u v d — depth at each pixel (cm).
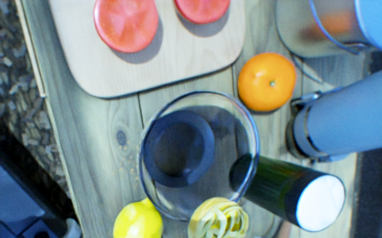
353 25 30.4
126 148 39.2
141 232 36.7
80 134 37.1
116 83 34.7
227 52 37.0
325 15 32.3
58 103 35.4
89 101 36.2
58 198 125.5
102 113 37.0
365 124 31.8
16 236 106.5
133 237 36.8
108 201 40.7
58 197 125.3
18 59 106.4
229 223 35.9
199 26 35.2
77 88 35.4
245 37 38.7
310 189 31.9
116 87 34.9
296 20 35.9
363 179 167.2
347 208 52.8
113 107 37.2
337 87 40.3
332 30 32.7
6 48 104.4
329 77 43.8
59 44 33.5
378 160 165.9
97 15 29.3
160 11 33.6
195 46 35.8
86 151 37.9
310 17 34.0
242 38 36.9
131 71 34.8
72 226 115.7
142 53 34.5
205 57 36.5
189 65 36.3
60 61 34.1
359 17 29.1
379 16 29.3
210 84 39.4
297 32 36.8
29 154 117.2
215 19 32.3
